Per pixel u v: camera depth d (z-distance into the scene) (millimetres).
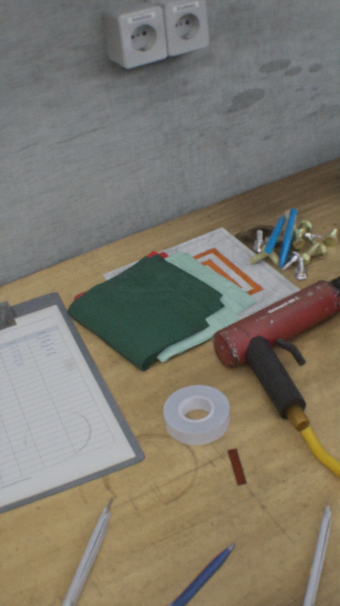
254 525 694
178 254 1041
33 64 943
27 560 685
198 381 859
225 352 854
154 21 939
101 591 652
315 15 1123
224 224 1116
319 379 841
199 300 938
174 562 671
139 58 958
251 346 843
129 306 935
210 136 1148
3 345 940
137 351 877
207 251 1062
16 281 1054
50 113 993
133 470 764
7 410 847
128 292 959
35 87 962
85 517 722
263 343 841
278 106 1183
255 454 765
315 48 1158
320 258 1025
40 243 1095
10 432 819
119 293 959
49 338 942
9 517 729
